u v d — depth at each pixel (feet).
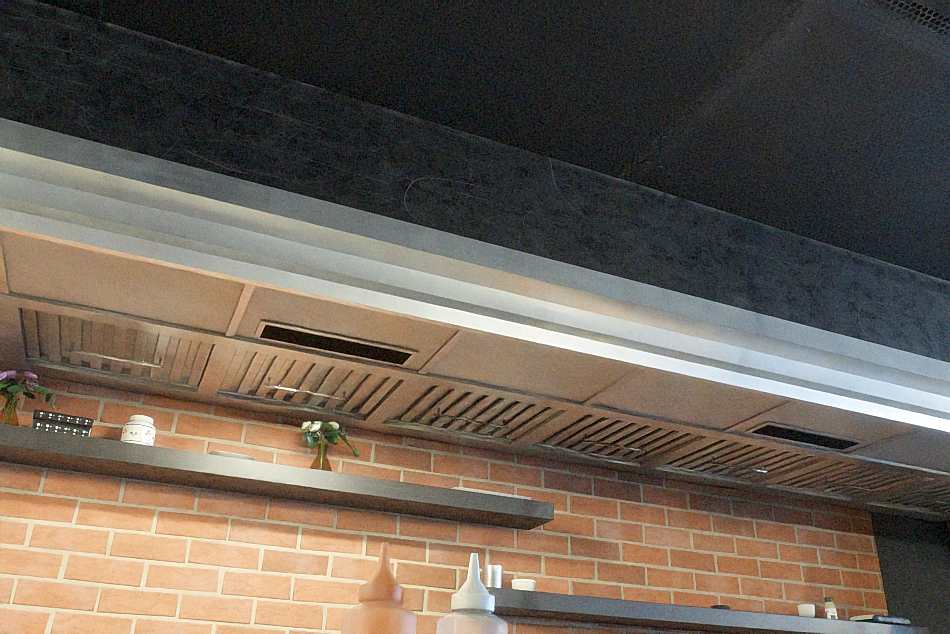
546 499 10.157
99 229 5.641
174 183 5.694
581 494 10.393
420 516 9.409
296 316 7.019
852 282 8.346
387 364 7.898
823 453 9.860
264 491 8.604
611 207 7.369
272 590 8.428
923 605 12.025
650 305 7.043
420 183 6.600
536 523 9.563
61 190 5.559
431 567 9.207
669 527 10.731
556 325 6.839
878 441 9.517
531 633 9.375
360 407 9.105
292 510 8.838
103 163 5.541
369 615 2.492
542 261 6.774
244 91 6.270
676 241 7.533
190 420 8.788
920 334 8.461
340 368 8.040
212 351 7.650
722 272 7.617
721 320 7.323
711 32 6.633
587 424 9.298
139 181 5.589
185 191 5.698
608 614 9.173
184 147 5.866
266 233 6.046
